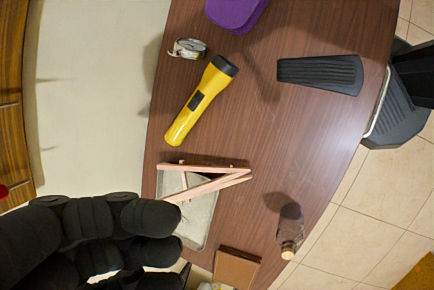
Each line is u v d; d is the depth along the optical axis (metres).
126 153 0.360
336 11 0.203
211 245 0.391
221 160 0.328
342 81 0.206
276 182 0.302
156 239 0.088
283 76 0.248
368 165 1.000
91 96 0.243
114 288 0.079
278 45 0.247
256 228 0.338
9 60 0.117
